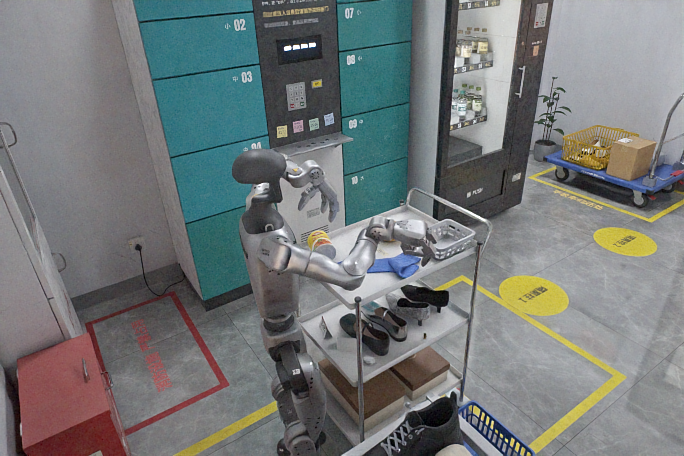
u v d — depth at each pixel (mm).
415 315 1715
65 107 2324
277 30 2264
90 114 2398
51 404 1523
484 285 2804
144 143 2601
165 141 2187
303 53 2383
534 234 3296
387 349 1617
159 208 2792
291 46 2332
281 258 1136
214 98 2216
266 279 1236
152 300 2812
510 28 2994
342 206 2933
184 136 2205
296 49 2353
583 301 2636
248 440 1946
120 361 2378
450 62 2639
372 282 1473
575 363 2237
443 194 3050
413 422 901
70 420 1465
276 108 2420
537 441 1885
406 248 1253
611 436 1891
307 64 2423
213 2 2051
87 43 2273
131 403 2140
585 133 4048
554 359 2265
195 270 2541
